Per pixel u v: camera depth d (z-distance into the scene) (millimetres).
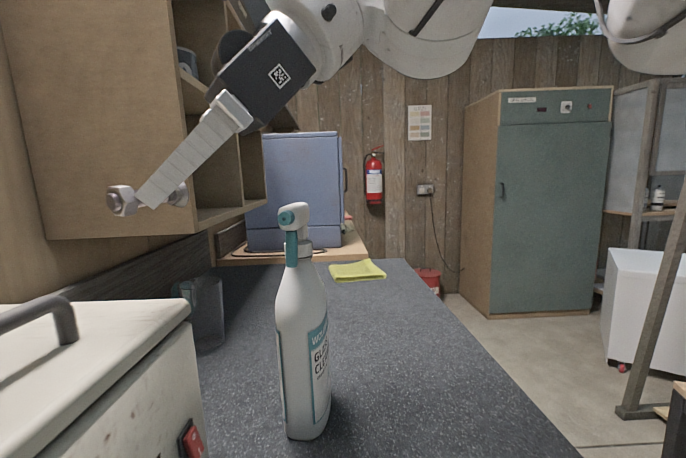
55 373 182
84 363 192
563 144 2292
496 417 387
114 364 197
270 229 1312
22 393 166
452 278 3104
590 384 1746
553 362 1957
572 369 1882
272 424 390
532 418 383
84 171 481
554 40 2740
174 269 860
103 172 482
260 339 598
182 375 274
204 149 239
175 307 276
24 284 464
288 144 1253
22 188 467
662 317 1402
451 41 275
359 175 2899
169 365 255
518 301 2502
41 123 467
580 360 1966
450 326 619
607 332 1927
